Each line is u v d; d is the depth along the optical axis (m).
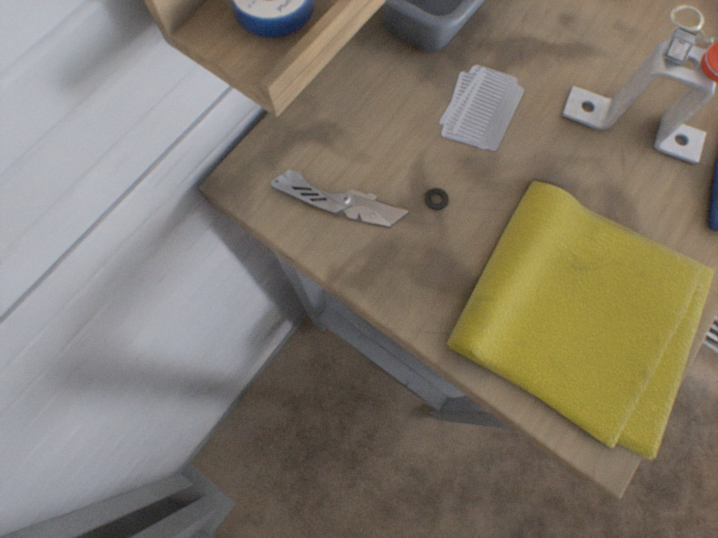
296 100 0.512
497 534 1.149
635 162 0.488
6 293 0.365
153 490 0.996
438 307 0.442
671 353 0.423
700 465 1.195
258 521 1.158
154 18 0.303
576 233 0.455
